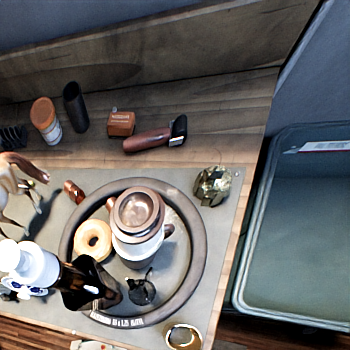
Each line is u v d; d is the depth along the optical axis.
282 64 0.263
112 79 0.309
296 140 0.313
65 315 0.359
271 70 0.259
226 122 0.276
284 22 0.219
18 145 0.378
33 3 0.253
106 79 0.311
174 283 0.300
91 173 0.337
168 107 0.299
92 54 0.282
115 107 0.321
